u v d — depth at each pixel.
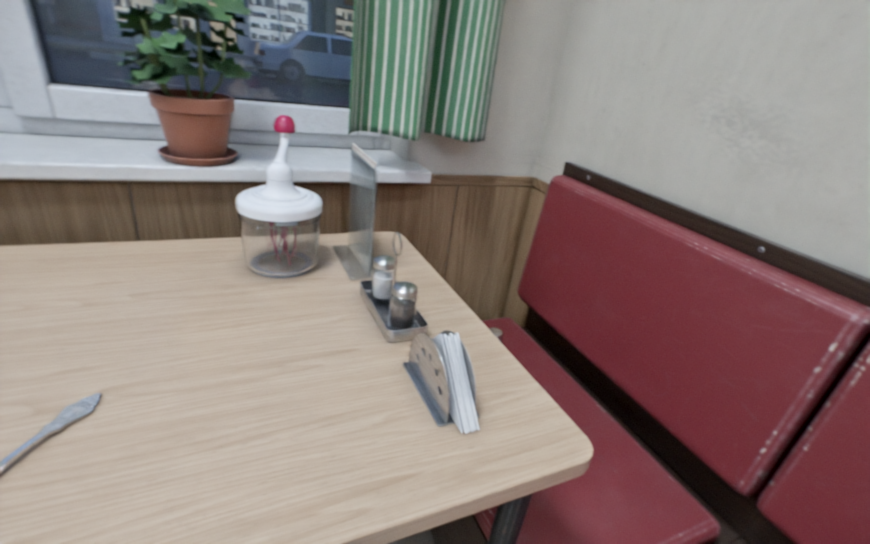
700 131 0.865
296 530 0.390
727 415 0.767
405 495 0.435
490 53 0.979
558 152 1.237
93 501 0.390
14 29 0.828
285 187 0.754
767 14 0.746
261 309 0.692
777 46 0.736
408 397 0.560
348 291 0.778
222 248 0.862
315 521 0.400
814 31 0.690
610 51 1.045
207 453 0.448
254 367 0.571
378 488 0.438
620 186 1.018
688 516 0.783
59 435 0.444
